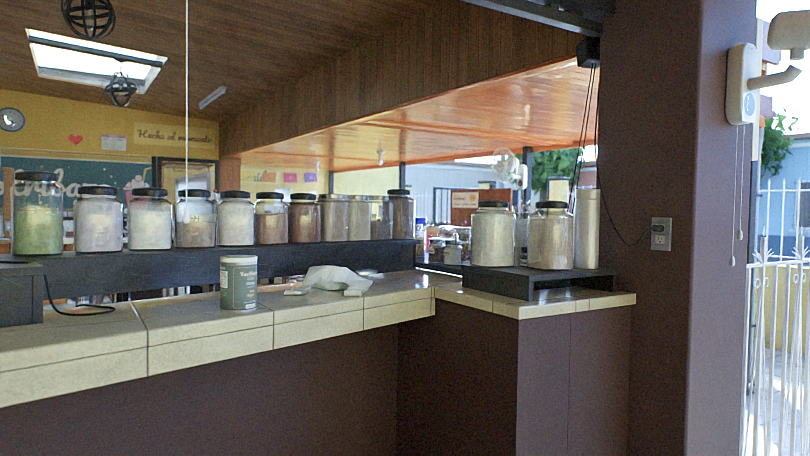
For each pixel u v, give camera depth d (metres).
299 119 5.271
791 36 1.653
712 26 1.768
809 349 2.650
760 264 2.343
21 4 3.748
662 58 1.846
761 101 3.965
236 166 8.254
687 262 1.775
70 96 6.929
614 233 2.014
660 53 1.852
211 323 1.368
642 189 1.914
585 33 2.051
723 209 1.849
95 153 7.447
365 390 2.146
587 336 1.829
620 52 1.987
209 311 1.480
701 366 1.814
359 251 2.305
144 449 1.520
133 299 6.033
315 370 1.957
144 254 1.652
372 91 3.987
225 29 3.983
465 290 1.932
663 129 1.844
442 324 1.997
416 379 2.150
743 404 2.326
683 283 1.787
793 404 2.596
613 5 2.000
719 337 1.868
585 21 1.995
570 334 1.783
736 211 1.896
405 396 2.222
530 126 4.552
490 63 2.861
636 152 1.933
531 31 2.605
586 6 1.936
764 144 15.011
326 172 10.639
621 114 1.985
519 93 3.255
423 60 3.406
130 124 7.529
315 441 1.969
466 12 3.033
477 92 3.246
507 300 1.737
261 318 1.475
